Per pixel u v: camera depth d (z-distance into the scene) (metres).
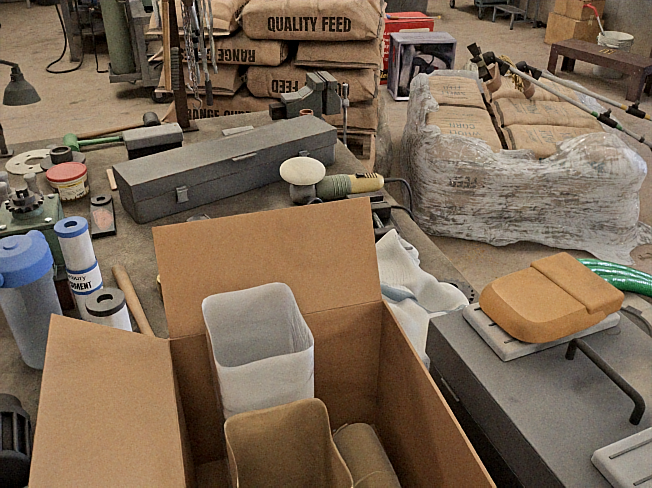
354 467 0.936
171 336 0.857
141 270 1.507
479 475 0.685
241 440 0.739
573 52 5.163
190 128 2.266
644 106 4.806
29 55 6.004
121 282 1.425
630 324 0.923
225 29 2.625
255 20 2.595
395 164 3.846
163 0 1.775
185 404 0.934
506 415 0.776
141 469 0.643
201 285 0.862
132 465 0.641
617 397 0.797
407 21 4.932
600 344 0.886
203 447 0.999
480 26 7.024
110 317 0.999
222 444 1.008
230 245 0.869
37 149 2.128
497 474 0.827
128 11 4.498
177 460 0.679
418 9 7.263
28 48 6.233
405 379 0.888
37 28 6.983
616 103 3.490
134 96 4.927
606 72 5.395
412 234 1.654
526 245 3.057
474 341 0.892
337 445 0.993
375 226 1.658
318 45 2.667
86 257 1.239
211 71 2.788
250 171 1.829
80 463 0.610
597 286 0.895
